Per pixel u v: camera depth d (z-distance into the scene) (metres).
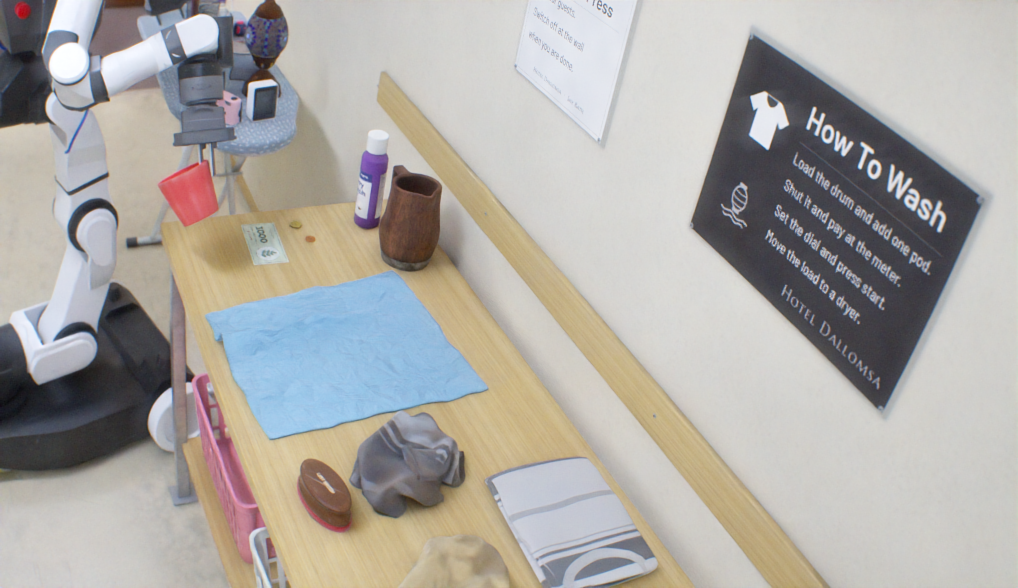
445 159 2.014
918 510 1.047
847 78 1.078
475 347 1.810
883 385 1.077
